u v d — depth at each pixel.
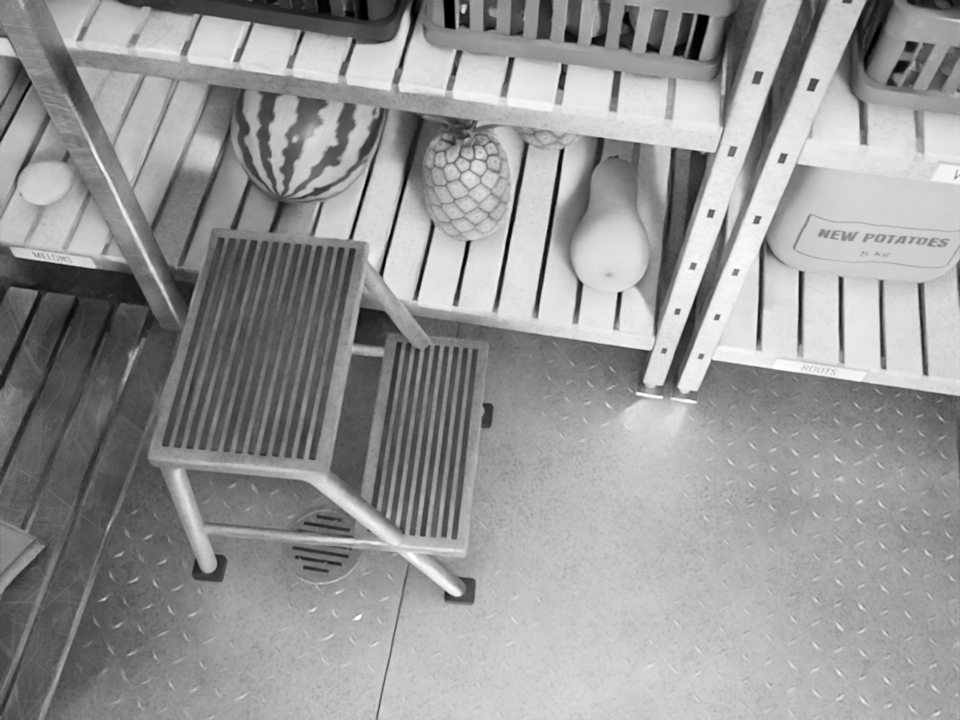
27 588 1.147
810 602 1.309
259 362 1.010
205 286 1.053
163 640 1.268
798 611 1.303
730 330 1.324
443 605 1.297
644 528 1.354
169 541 1.330
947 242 1.271
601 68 0.986
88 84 1.511
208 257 1.074
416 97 1.001
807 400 1.454
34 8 0.862
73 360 1.292
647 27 0.939
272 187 1.313
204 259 1.073
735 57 1.021
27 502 1.197
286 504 1.359
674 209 1.427
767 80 0.907
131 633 1.271
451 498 1.154
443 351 1.246
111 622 1.277
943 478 1.399
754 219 1.078
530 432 1.420
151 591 1.298
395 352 1.243
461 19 1.025
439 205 1.312
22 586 1.148
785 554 1.340
